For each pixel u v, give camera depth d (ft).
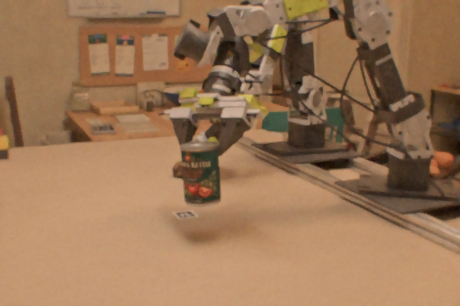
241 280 2.817
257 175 4.709
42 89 9.463
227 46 3.461
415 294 2.683
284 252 3.170
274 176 4.691
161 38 10.120
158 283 2.759
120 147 5.581
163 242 3.269
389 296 2.665
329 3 3.461
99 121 8.485
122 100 10.107
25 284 2.682
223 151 3.215
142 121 8.541
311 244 3.290
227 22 3.335
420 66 12.883
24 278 2.744
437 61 13.080
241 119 3.173
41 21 9.212
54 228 3.421
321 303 2.596
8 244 3.149
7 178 4.431
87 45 9.592
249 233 3.442
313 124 4.992
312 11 3.439
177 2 10.109
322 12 15.287
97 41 9.646
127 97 10.135
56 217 3.610
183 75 10.456
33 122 9.516
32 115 9.483
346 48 14.447
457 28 13.145
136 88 9.744
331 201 4.078
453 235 3.193
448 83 13.379
